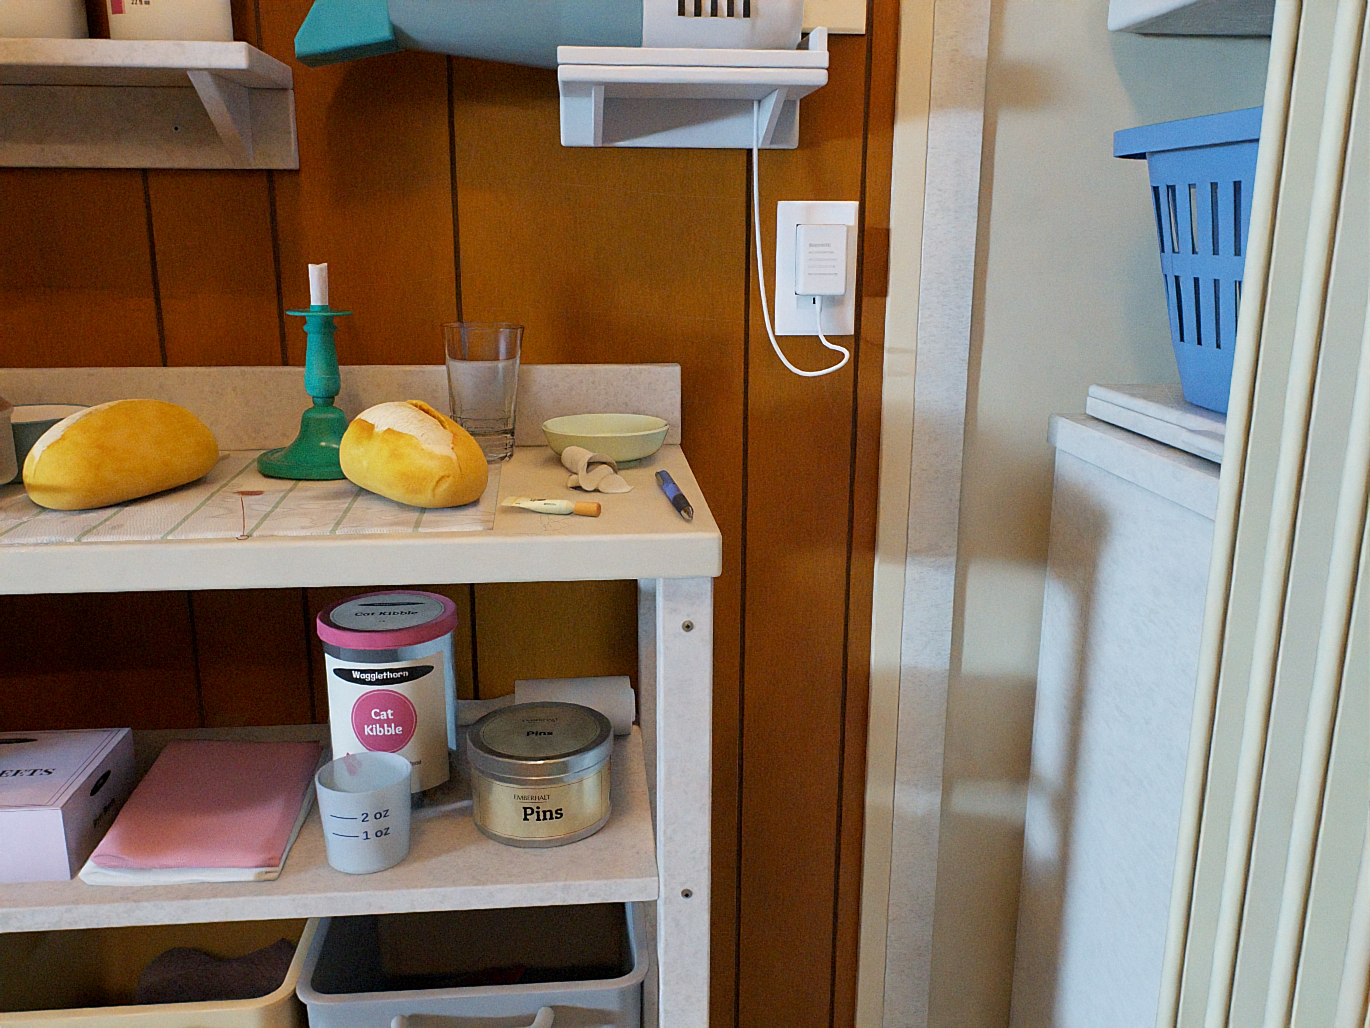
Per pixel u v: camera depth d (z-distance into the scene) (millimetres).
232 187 961
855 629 1108
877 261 1025
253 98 930
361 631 852
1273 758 361
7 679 1044
